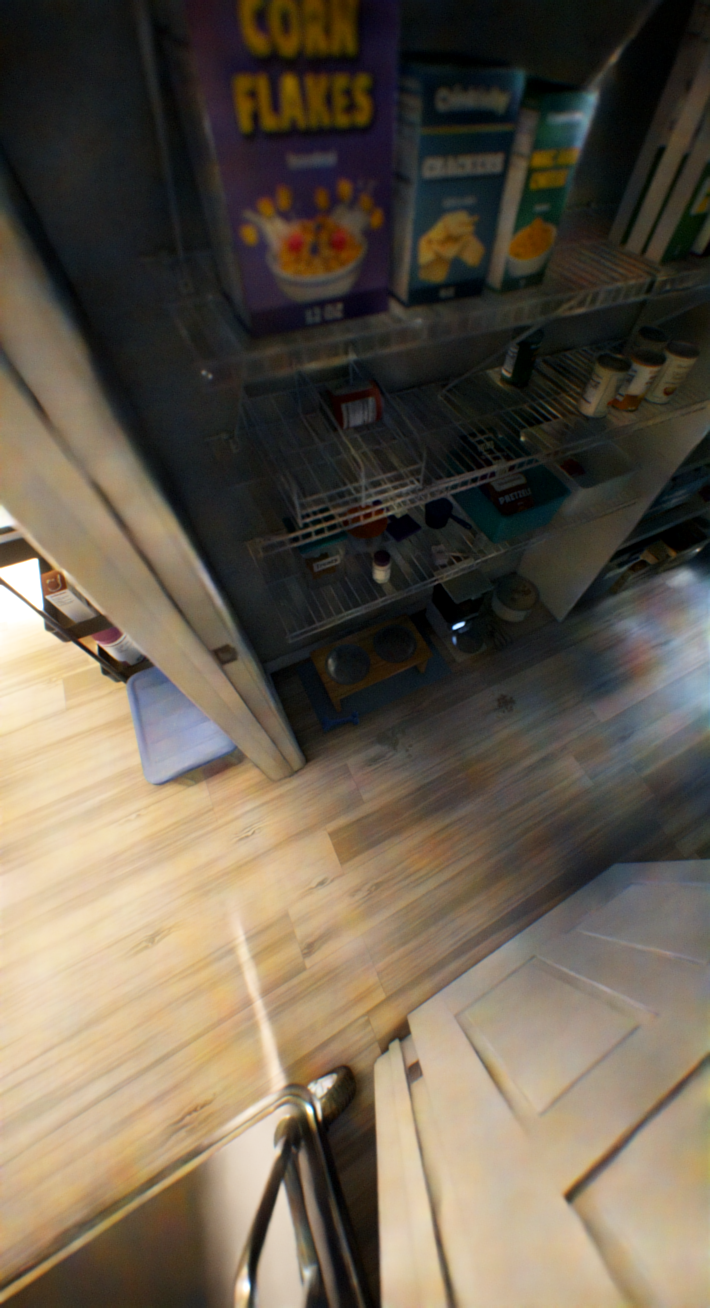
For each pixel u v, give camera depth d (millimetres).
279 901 1352
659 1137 455
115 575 513
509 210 527
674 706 1784
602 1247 393
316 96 371
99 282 625
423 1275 496
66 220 563
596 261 989
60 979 1227
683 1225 369
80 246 588
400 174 470
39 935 1280
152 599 558
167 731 1389
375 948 1298
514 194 513
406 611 1934
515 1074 691
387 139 417
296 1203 800
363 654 1660
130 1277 787
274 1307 776
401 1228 591
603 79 720
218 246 486
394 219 508
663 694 1812
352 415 783
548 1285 382
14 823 1440
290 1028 1192
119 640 1481
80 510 420
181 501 970
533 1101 611
